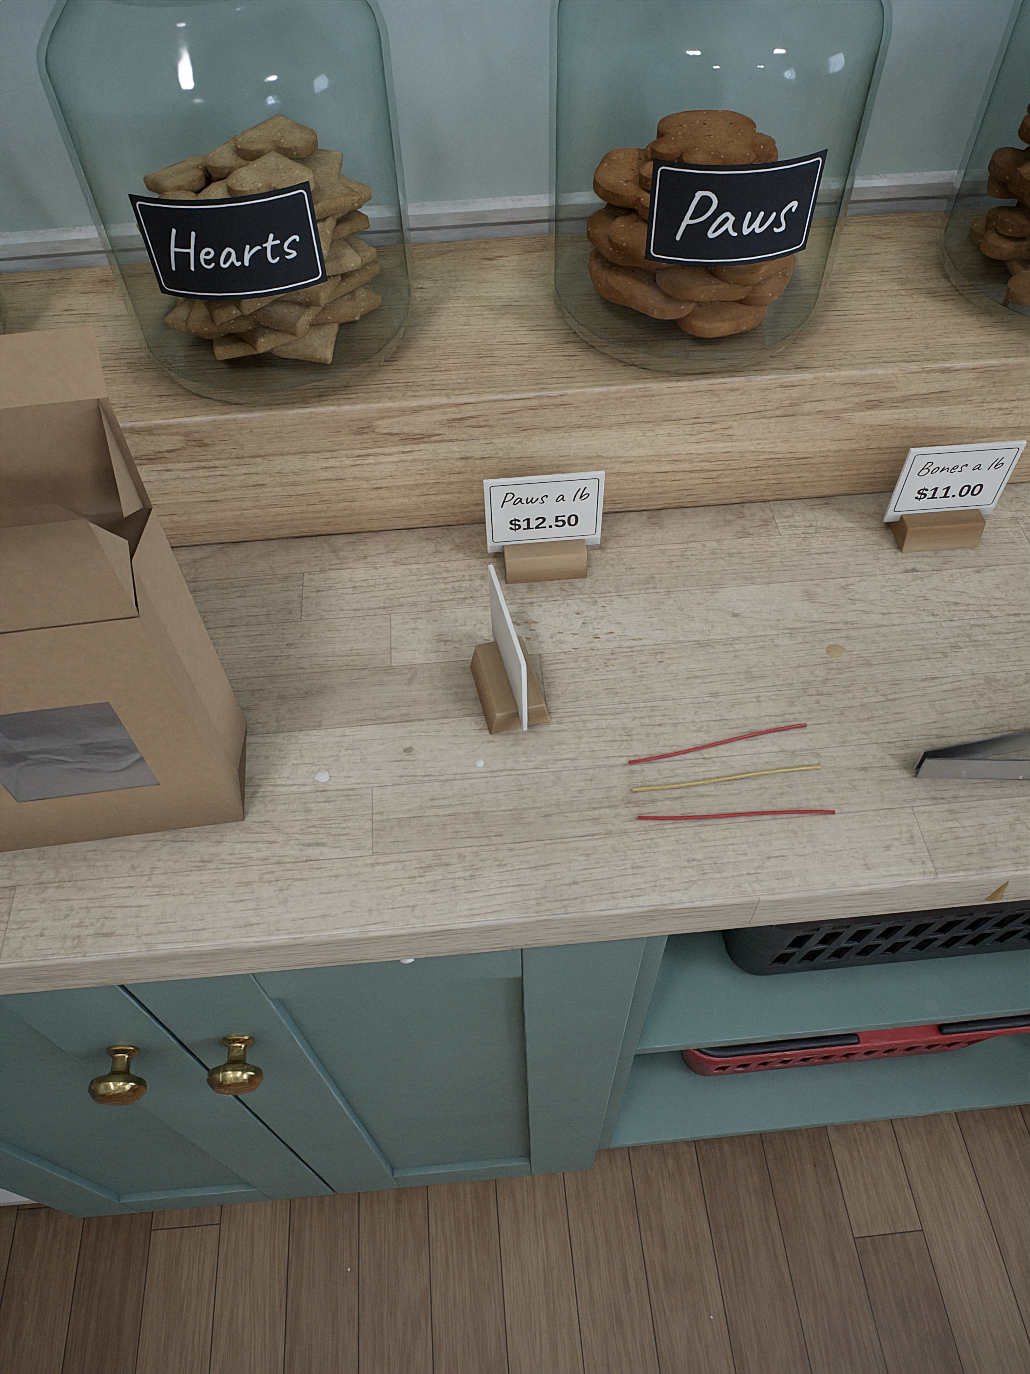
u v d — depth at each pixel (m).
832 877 0.481
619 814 0.505
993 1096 1.119
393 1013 0.626
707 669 0.559
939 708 0.540
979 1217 1.139
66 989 0.524
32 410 0.368
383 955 0.492
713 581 0.599
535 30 0.568
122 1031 0.586
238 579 0.609
